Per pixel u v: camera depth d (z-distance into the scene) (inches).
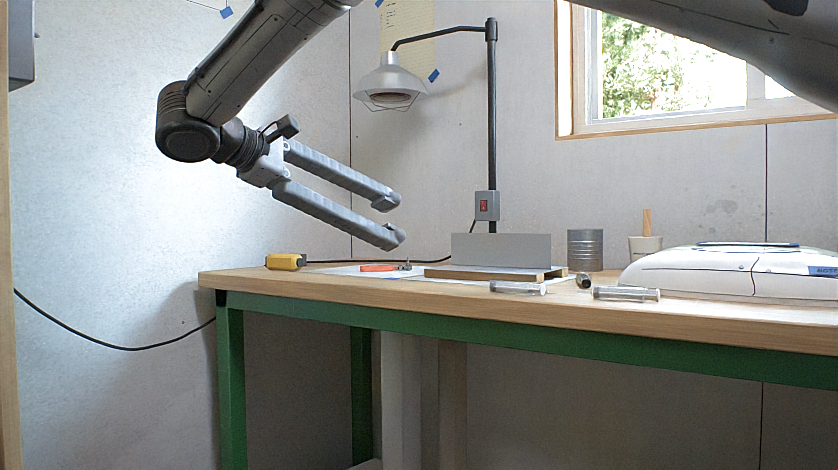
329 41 73.47
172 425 56.84
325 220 37.79
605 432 57.79
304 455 71.04
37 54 46.52
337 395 75.59
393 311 43.98
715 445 51.71
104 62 50.99
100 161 50.93
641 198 54.99
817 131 46.31
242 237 63.37
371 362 73.75
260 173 33.81
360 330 72.18
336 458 75.56
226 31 61.20
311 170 38.61
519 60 62.01
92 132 50.30
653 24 18.40
